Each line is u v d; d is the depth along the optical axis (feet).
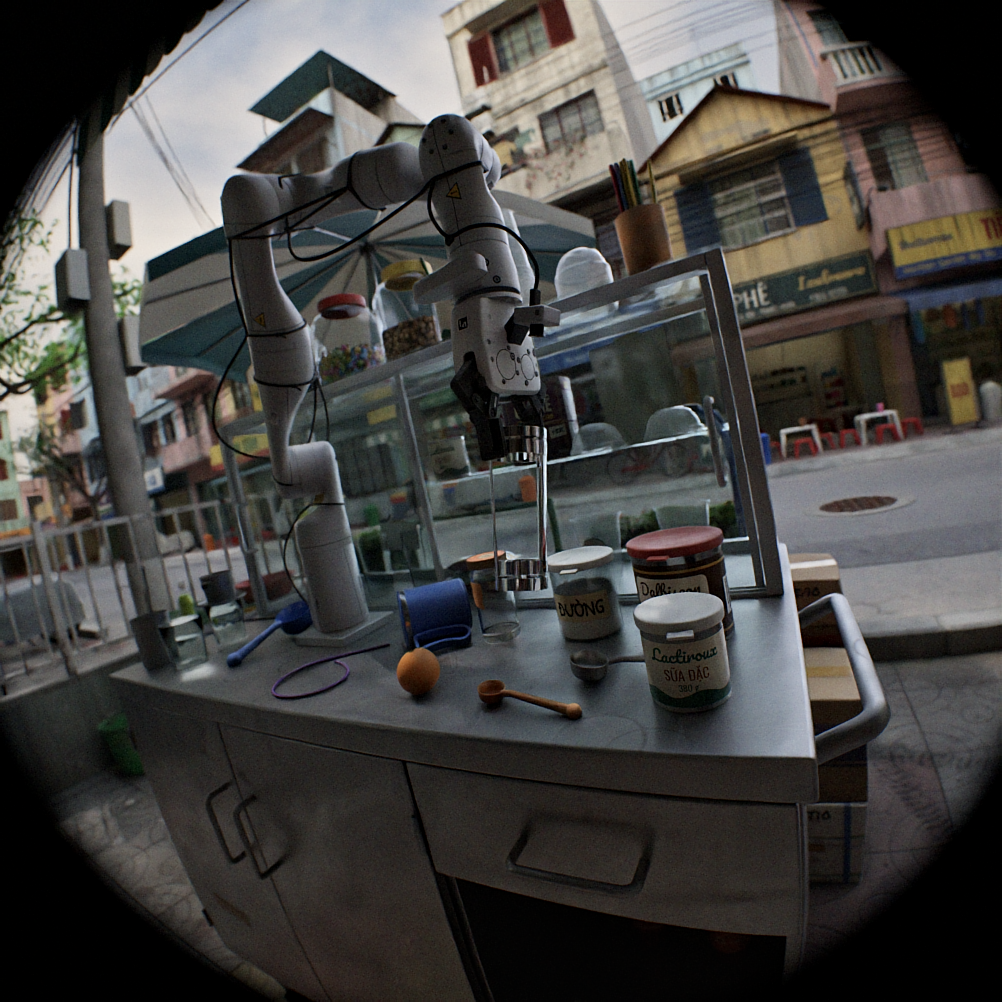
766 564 2.086
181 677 2.556
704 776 1.162
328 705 1.901
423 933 1.781
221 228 4.623
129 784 6.451
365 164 1.799
